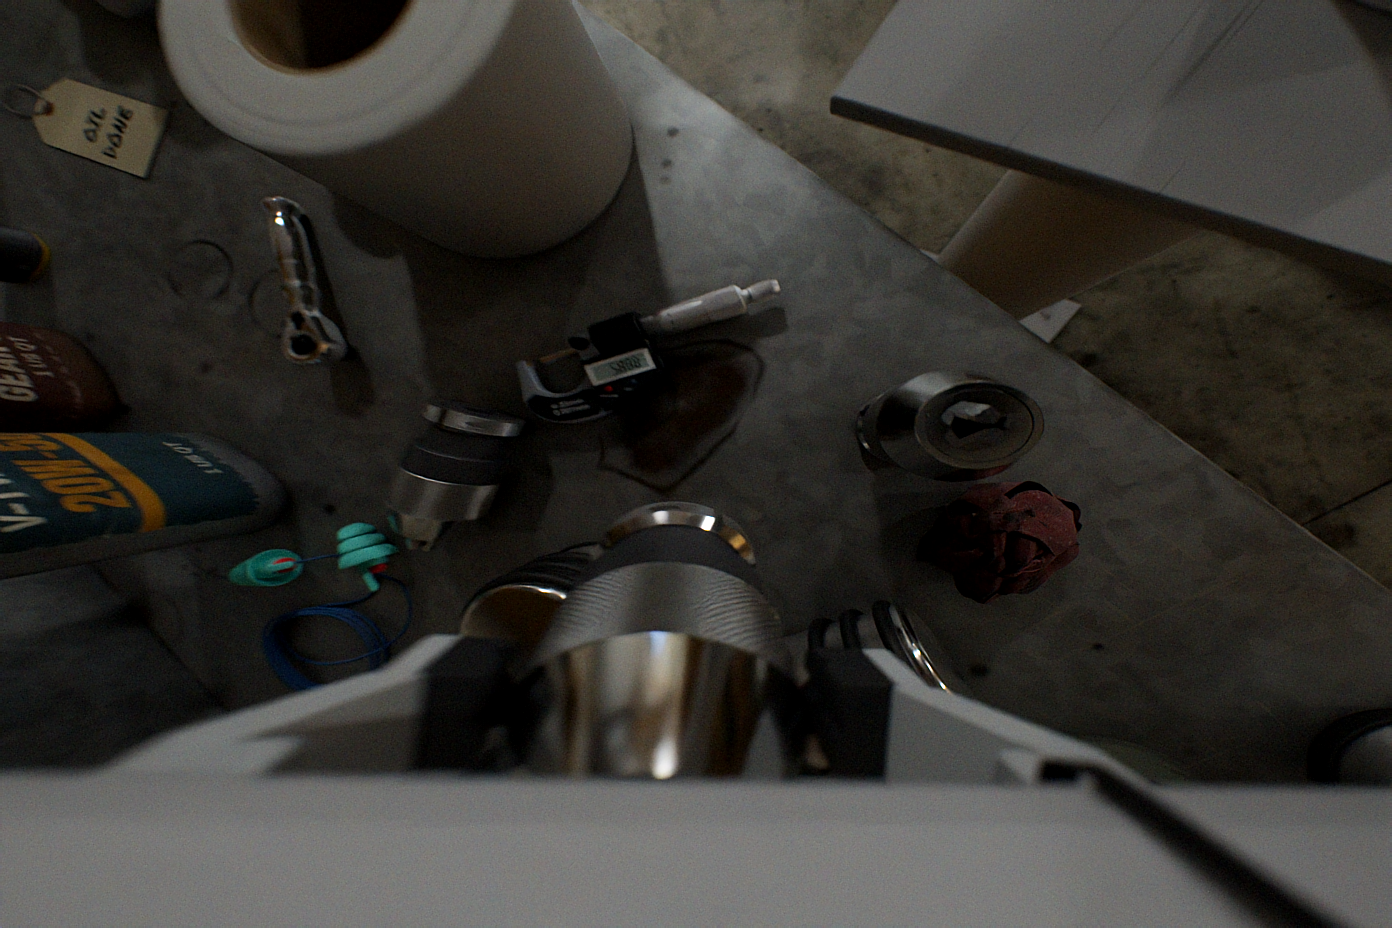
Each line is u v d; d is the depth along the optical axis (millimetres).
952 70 195
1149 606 217
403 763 65
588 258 261
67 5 325
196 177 312
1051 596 225
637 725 60
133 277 328
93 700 297
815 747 183
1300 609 206
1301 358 924
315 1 191
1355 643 203
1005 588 198
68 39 326
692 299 234
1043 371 220
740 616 84
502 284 272
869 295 233
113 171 326
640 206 253
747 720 64
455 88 157
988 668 233
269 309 306
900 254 229
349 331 295
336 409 301
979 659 234
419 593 297
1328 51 170
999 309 222
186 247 317
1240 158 177
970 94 194
